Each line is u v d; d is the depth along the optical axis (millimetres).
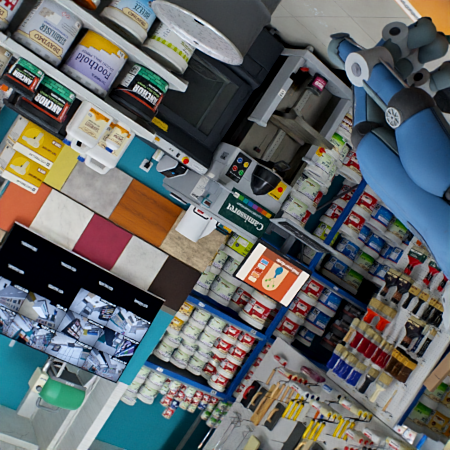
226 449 6060
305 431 5055
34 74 3170
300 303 6670
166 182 4772
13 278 4547
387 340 5243
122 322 5066
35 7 3166
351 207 6528
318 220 7205
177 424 7157
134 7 3315
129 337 5127
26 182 3838
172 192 4739
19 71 3140
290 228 4315
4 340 5928
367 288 7871
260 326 6444
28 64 3145
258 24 2562
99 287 4900
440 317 4819
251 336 6453
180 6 2426
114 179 4768
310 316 6872
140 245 5024
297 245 7172
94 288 4882
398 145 469
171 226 5099
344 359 5276
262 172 4211
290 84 4164
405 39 525
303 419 5515
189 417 7204
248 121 4274
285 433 5591
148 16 3375
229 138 4363
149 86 3483
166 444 7173
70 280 4770
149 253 5080
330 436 5189
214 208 4258
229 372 6454
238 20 2467
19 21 3419
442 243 443
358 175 6356
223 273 6534
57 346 4836
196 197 4300
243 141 4210
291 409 5686
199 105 4844
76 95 3620
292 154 4532
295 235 4414
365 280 7815
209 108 4587
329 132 4415
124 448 6925
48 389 5225
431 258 5303
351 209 6645
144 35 3413
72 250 4778
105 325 4998
